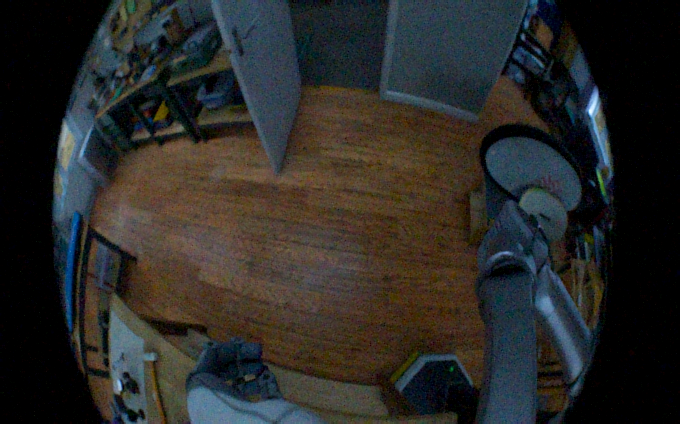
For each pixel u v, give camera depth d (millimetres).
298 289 1431
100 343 965
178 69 1182
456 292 1357
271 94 1385
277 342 1315
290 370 1051
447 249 1466
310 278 1453
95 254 1575
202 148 1914
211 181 1764
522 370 84
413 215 1568
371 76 2115
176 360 510
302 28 2598
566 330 136
